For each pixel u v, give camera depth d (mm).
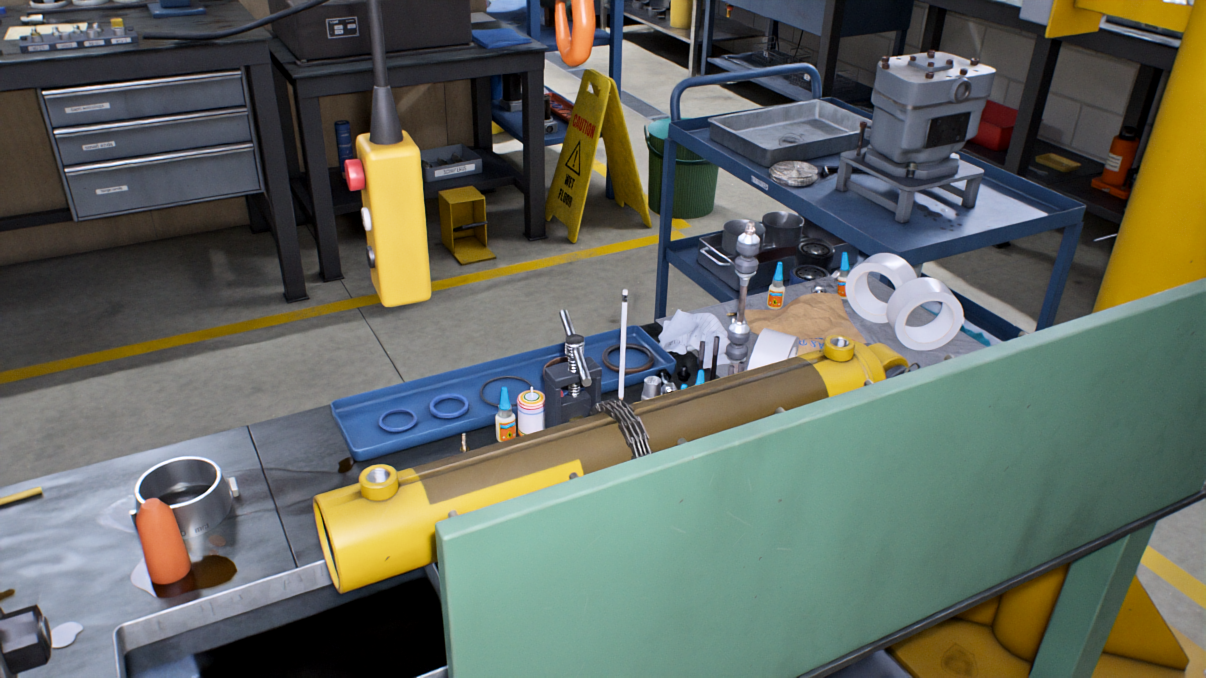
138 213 3630
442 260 3607
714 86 5635
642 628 816
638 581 783
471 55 3284
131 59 2720
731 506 794
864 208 2069
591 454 967
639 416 1007
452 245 3617
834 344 1128
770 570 866
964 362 870
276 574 1090
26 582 1072
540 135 3570
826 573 913
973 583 1068
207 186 3013
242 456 1272
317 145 3193
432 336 3131
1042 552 1113
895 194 2141
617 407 1014
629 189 3900
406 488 901
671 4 5911
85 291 3343
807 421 789
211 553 1117
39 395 2800
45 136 3362
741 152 2329
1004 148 4172
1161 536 2380
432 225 3876
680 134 2396
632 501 733
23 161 3367
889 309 1534
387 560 882
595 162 4522
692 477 753
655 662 849
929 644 2045
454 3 3269
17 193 3405
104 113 2779
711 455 752
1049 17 1630
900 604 1011
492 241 3758
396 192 874
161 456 1269
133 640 980
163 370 2926
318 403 2794
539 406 1291
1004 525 1038
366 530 870
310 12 3064
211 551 1120
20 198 3417
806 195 2125
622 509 732
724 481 775
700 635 862
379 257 901
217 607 1010
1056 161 4063
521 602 728
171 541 1054
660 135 3858
